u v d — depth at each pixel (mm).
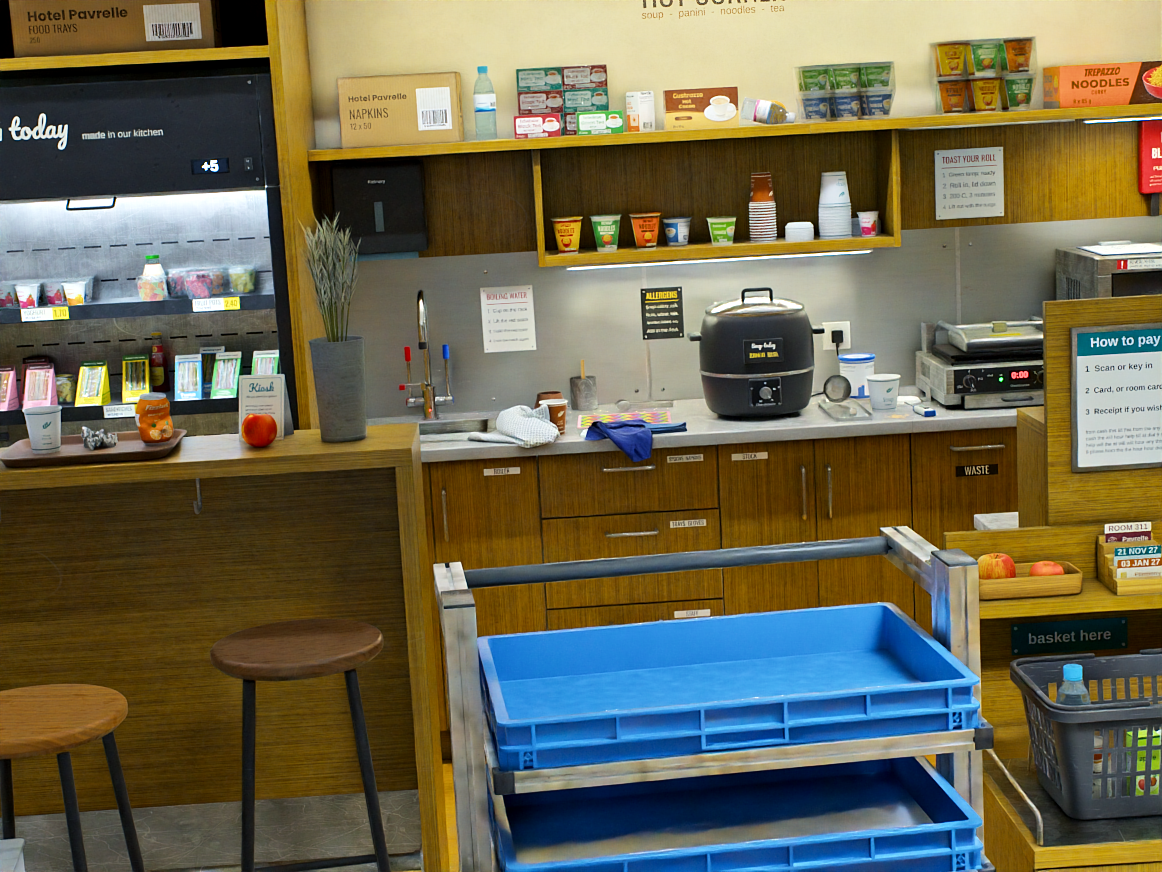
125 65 5012
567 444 5269
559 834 2607
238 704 4237
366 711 4252
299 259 5102
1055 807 3218
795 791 2720
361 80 5457
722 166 5783
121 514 4154
